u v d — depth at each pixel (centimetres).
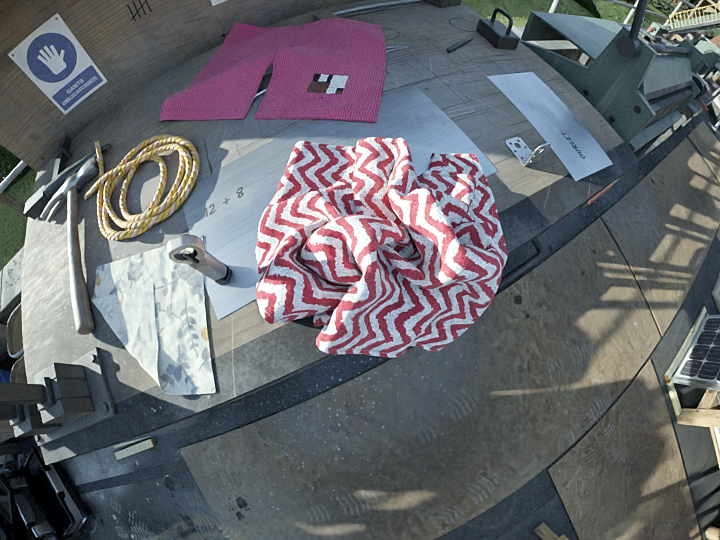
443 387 104.0
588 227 125.8
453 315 32.2
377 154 34.6
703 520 56.6
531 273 118.3
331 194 32.5
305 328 30.0
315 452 96.0
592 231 125.1
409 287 30.8
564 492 83.1
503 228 33.5
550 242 124.1
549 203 34.8
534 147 38.1
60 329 29.1
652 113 34.7
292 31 49.4
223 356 28.9
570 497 81.6
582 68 44.9
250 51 47.2
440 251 25.8
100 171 37.6
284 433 98.4
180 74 47.1
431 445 96.3
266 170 36.6
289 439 97.6
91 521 71.5
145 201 35.9
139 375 27.7
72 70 31.6
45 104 32.2
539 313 112.3
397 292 29.6
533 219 33.9
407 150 33.2
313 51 44.5
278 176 36.2
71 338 28.7
